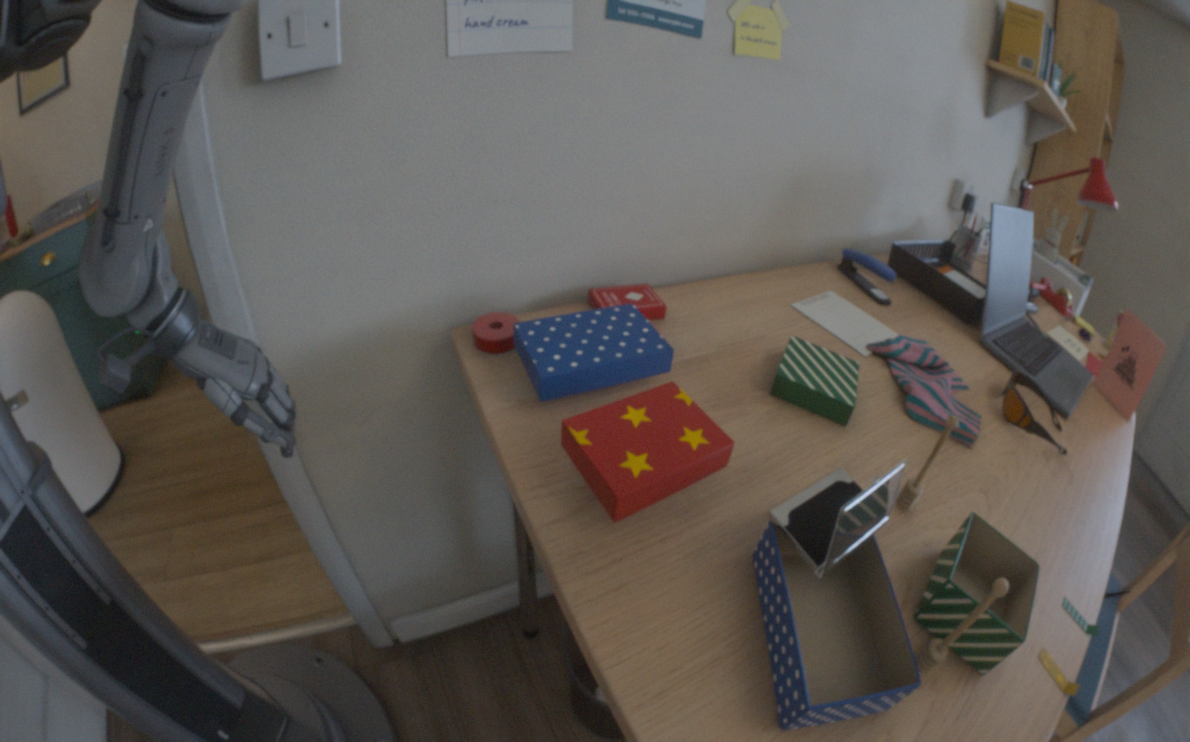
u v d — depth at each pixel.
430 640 0.960
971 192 1.034
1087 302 1.601
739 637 0.302
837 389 0.493
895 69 0.711
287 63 0.346
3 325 0.614
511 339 0.555
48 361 0.794
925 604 0.287
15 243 0.828
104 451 1.063
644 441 0.381
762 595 0.321
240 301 0.452
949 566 0.284
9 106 0.671
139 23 0.137
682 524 0.383
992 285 0.638
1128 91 0.964
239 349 0.370
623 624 0.311
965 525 0.309
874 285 0.812
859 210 0.877
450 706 0.843
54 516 0.292
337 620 0.956
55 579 0.276
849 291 0.775
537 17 0.451
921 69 0.741
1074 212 1.134
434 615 0.934
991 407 0.526
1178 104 0.652
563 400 0.501
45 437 0.790
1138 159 1.052
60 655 0.251
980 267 1.039
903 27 0.661
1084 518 0.349
